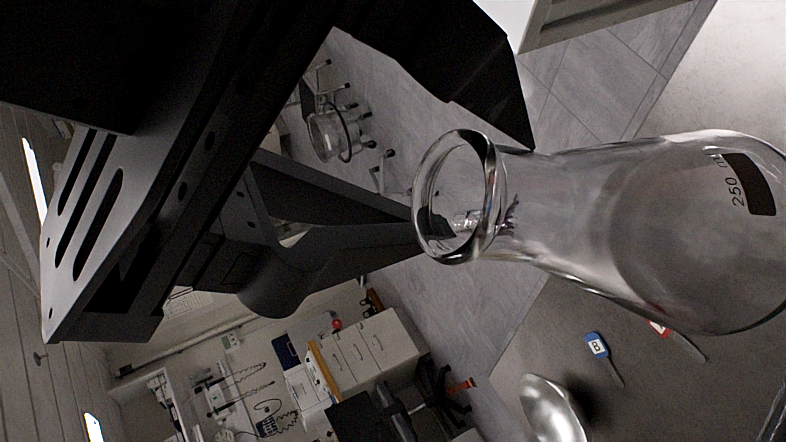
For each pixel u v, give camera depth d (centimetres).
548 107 180.3
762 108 26.5
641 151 18.7
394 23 10.8
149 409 404.2
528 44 38.3
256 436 398.8
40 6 8.7
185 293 412.9
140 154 10.4
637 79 144.4
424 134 269.4
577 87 165.2
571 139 176.0
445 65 11.2
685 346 36.6
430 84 11.4
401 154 303.7
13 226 281.1
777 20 24.5
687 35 127.1
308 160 498.5
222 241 13.1
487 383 312.4
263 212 14.7
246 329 447.4
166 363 425.6
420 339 388.8
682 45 129.2
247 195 14.9
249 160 12.2
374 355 372.5
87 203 12.5
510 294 250.0
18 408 232.7
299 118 473.1
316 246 14.8
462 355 331.6
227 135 11.2
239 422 402.0
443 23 10.9
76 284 12.0
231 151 11.5
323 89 385.1
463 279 290.3
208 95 8.9
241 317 453.3
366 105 323.7
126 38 9.6
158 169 9.6
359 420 333.1
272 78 10.7
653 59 137.7
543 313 51.9
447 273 306.6
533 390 55.7
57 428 266.5
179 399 403.9
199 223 12.5
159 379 393.1
